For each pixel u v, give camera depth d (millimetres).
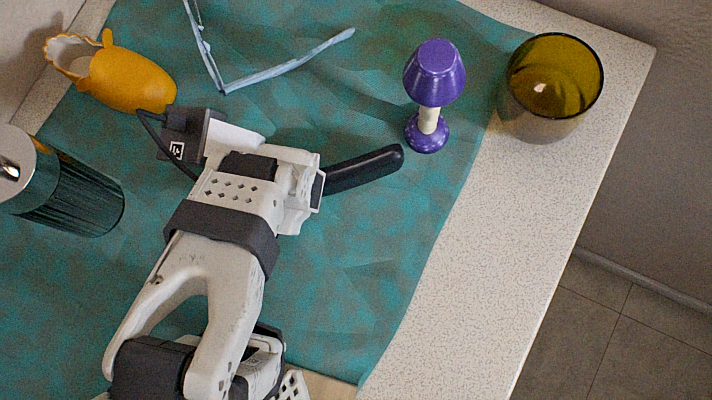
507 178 562
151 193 585
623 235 1170
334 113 589
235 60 611
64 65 608
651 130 753
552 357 1385
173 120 428
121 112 607
